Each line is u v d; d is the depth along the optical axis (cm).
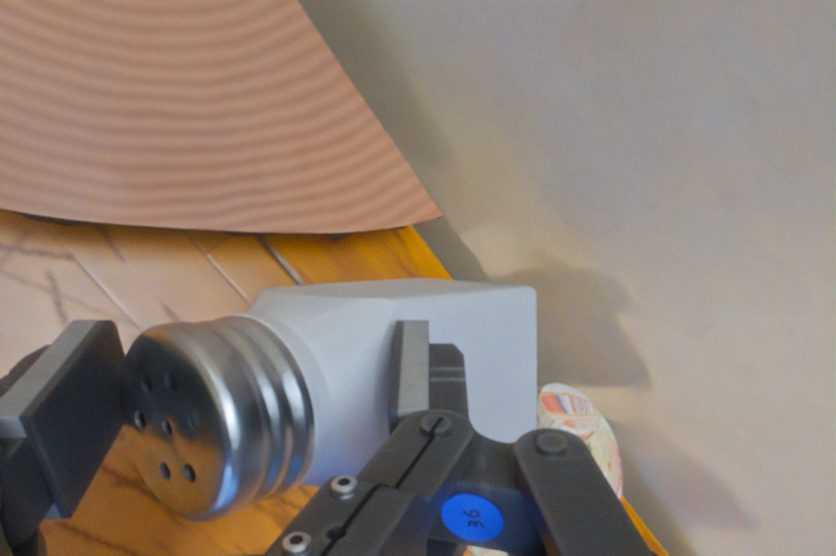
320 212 32.7
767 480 43.4
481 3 29.9
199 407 12.3
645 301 37.8
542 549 11.4
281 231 31.7
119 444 31.7
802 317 31.9
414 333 14.0
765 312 33.0
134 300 32.2
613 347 43.0
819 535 44.4
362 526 8.5
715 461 45.5
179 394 12.5
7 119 25.1
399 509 8.8
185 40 28.3
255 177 30.8
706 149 28.4
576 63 29.2
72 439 11.6
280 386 13.1
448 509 11.2
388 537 8.4
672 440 46.9
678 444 46.8
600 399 48.8
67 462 11.4
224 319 13.9
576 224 36.7
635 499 57.4
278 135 31.2
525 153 35.1
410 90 37.0
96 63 26.5
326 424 14.1
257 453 12.6
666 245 33.8
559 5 27.6
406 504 8.9
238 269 35.3
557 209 36.8
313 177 32.4
